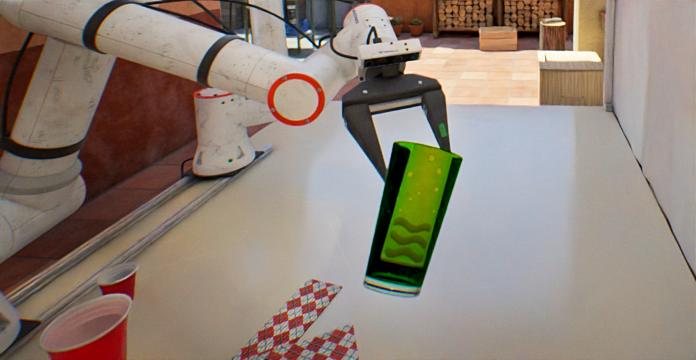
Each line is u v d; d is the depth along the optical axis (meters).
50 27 0.586
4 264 1.949
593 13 3.118
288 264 0.879
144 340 0.714
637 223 1.011
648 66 1.194
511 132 1.514
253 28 1.309
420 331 0.726
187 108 3.123
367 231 0.981
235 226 0.998
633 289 0.815
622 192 1.140
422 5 7.141
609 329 0.730
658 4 1.126
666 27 1.049
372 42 0.702
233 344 0.705
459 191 1.145
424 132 1.512
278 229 0.987
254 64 0.630
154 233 0.947
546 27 5.583
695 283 0.830
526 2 6.639
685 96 0.914
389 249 0.460
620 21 1.606
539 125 1.574
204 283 0.831
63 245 2.076
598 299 0.792
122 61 2.627
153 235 0.944
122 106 2.631
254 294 0.804
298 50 5.771
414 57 0.661
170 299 0.795
